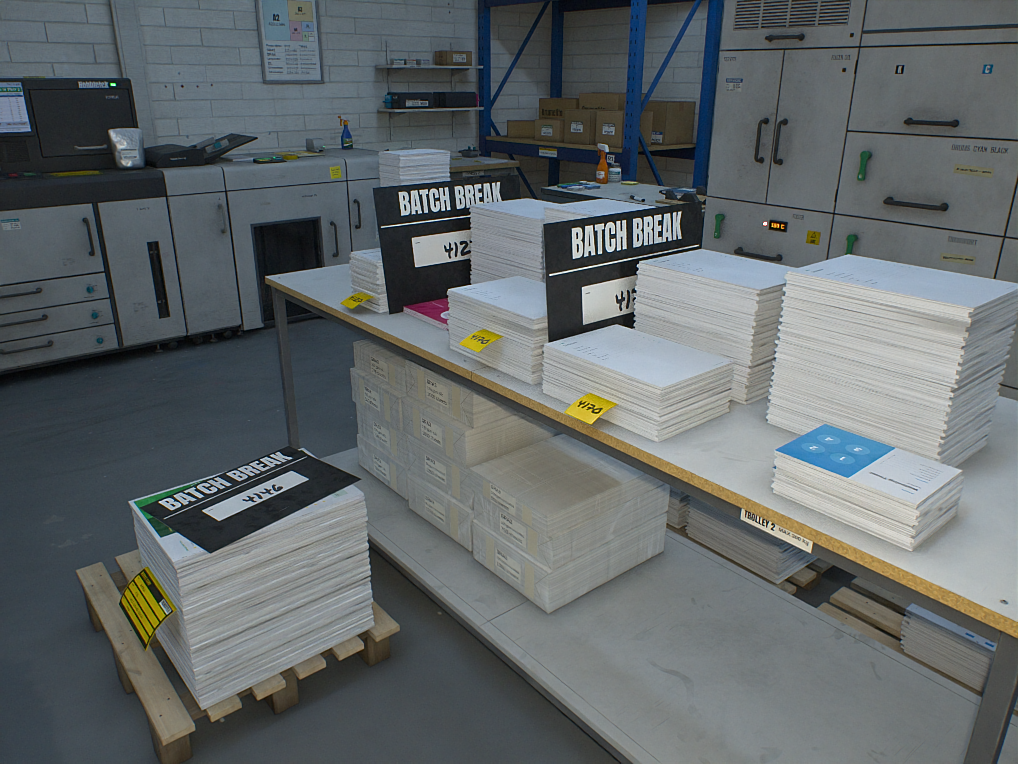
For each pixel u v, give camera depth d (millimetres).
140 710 1934
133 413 3633
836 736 1611
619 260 1651
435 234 2129
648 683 1750
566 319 1585
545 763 1788
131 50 4788
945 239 2845
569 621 1949
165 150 4361
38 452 3255
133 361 4294
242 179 4400
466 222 2187
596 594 2051
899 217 2954
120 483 3010
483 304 1672
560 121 5870
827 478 1113
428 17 6049
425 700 1968
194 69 5094
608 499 2001
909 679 1764
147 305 4266
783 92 3200
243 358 4344
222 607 1712
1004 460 1293
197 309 4446
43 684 2016
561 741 1847
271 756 1805
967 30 2641
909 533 1040
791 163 3244
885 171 2956
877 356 1245
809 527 1103
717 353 1538
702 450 1325
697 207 1781
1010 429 1407
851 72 2970
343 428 3485
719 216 3536
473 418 2086
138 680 1837
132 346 4315
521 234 1986
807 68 3099
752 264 1618
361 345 2540
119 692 1990
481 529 2130
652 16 6048
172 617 1767
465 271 2207
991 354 1245
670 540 2291
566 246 1547
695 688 1736
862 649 1856
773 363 1391
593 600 2027
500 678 2040
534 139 6203
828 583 2427
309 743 1840
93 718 1910
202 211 4310
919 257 2931
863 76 2939
